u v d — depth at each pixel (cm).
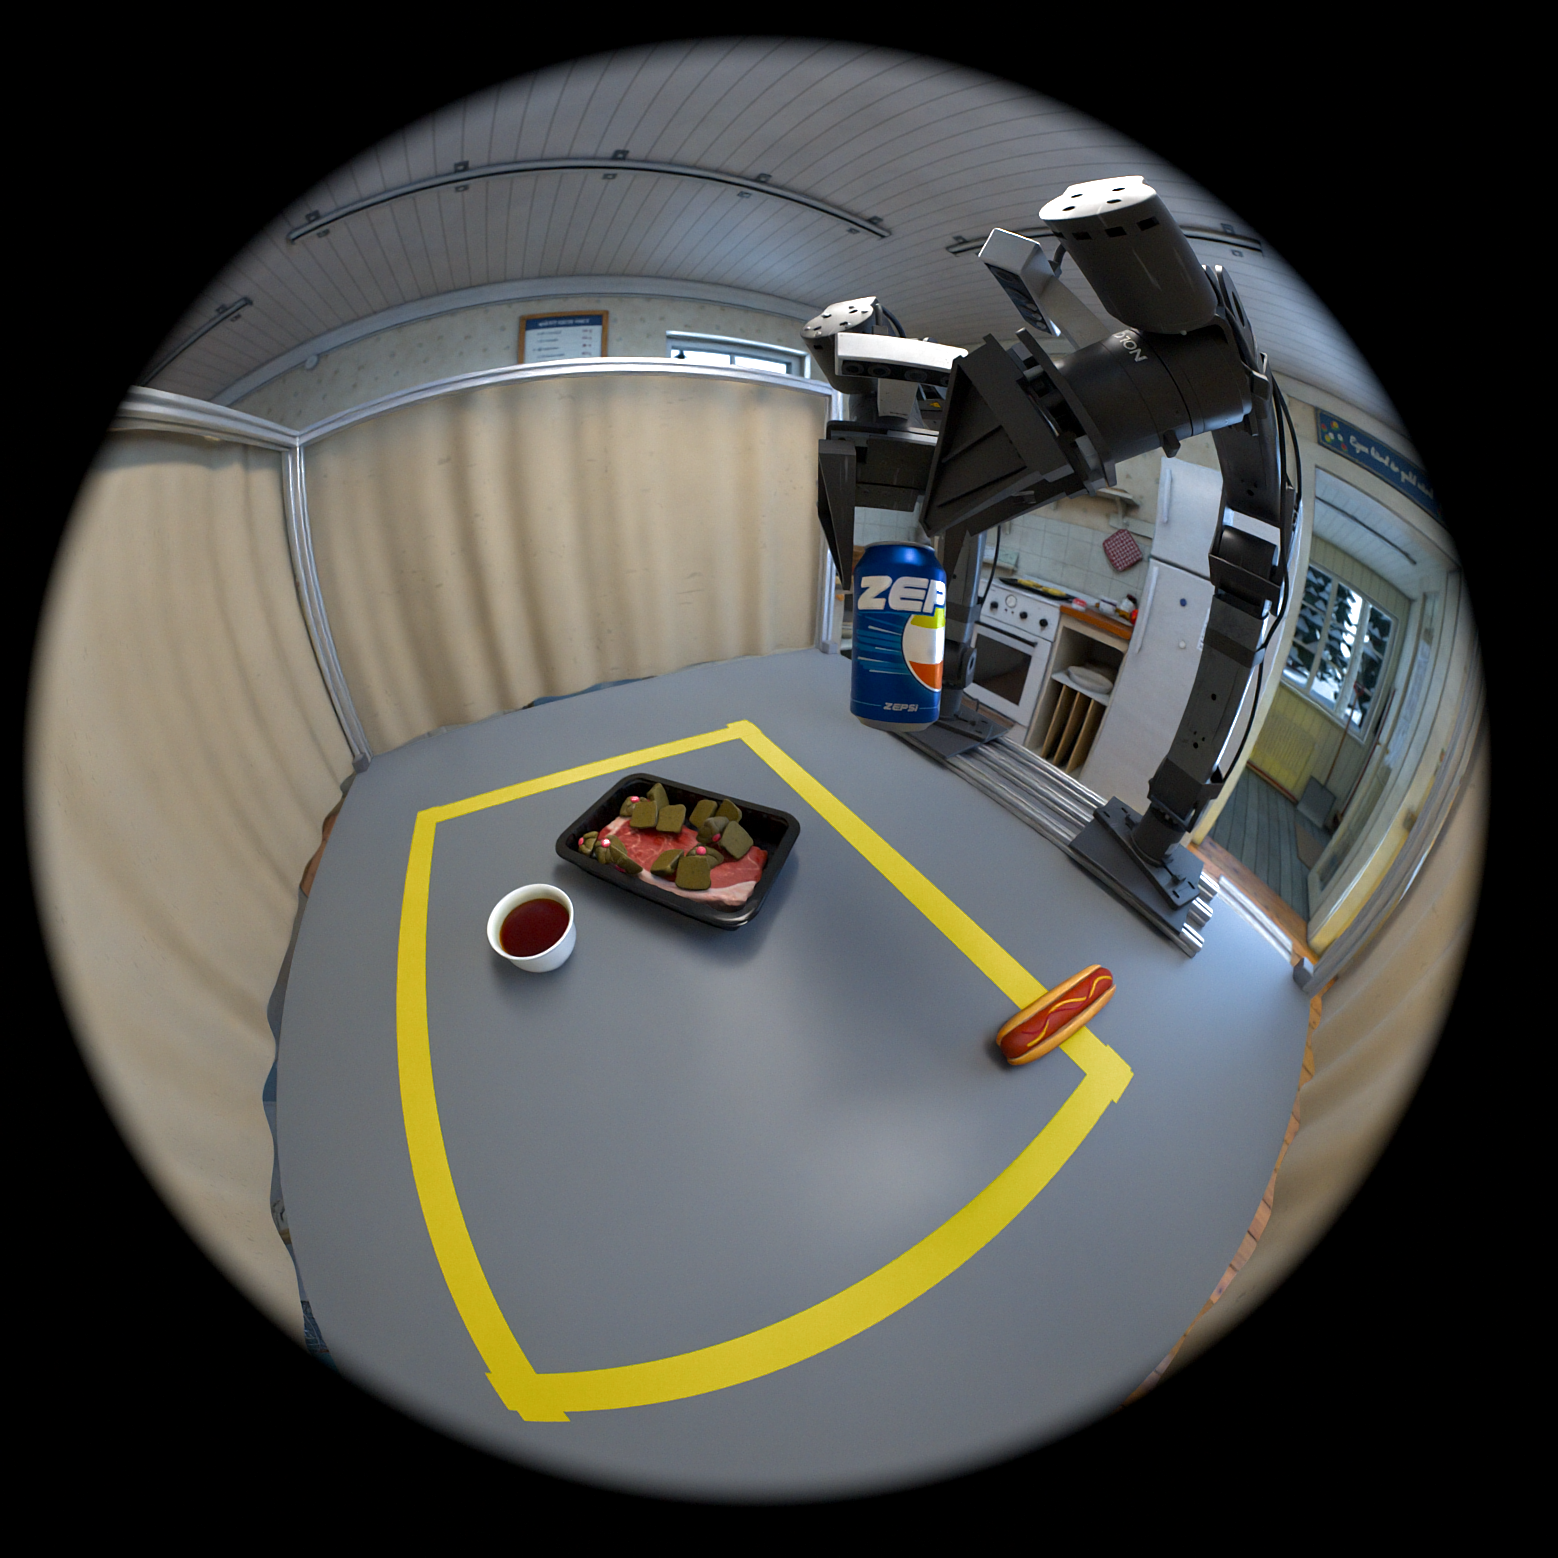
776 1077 26.6
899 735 68.8
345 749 56.3
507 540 62.5
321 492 35.3
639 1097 24.7
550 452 56.7
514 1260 11.7
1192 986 25.8
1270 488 9.5
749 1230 16.6
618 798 49.5
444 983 30.1
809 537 90.1
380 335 61.7
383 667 59.1
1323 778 130.4
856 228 63.1
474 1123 20.2
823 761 62.2
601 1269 12.9
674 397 60.6
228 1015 12.5
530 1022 28.7
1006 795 52.2
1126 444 10.6
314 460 31.0
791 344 154.5
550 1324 7.8
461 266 50.9
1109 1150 16.2
